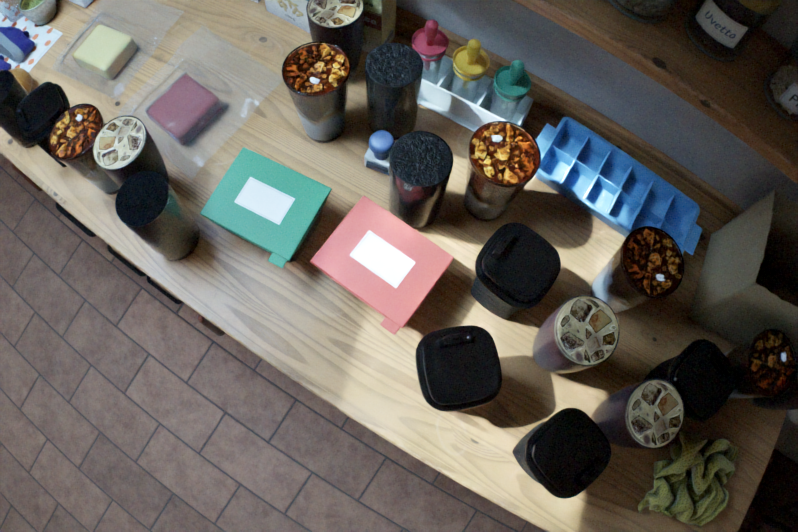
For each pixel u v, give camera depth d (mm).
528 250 646
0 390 1538
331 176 811
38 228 1716
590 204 768
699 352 610
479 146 661
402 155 661
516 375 728
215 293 756
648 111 740
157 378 1575
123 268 1677
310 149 824
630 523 664
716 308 687
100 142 656
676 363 619
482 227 791
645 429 560
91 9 924
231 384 1577
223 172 812
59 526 1413
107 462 1489
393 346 738
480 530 1460
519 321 750
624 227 759
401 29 888
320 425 1548
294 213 717
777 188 678
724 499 642
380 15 781
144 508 1452
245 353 1606
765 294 589
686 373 602
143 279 1668
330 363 730
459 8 791
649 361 734
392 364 731
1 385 1543
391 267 697
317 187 729
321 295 758
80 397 1547
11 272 1665
